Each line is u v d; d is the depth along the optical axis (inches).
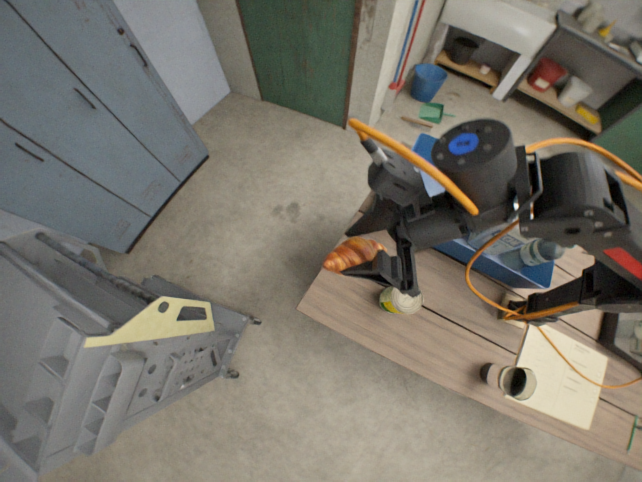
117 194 44.55
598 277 9.53
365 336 21.81
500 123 5.50
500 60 75.37
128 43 29.05
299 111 71.75
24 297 16.34
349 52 44.98
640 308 7.54
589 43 42.97
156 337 21.37
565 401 18.23
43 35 18.80
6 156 22.78
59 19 19.11
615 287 8.46
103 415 15.50
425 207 8.80
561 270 23.37
